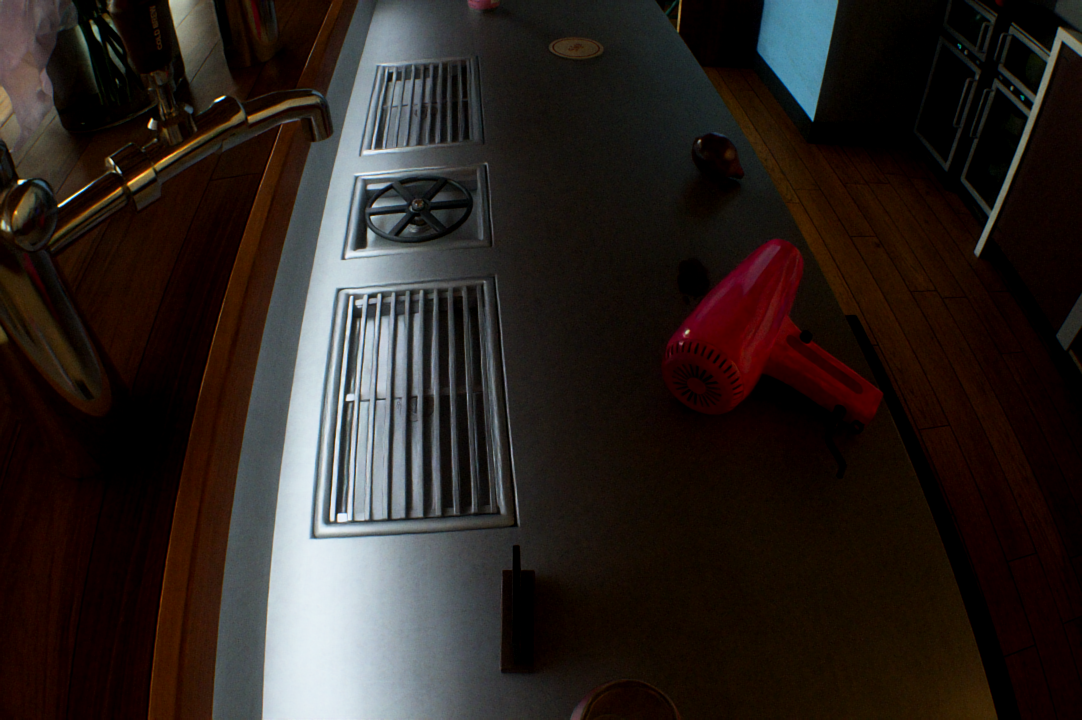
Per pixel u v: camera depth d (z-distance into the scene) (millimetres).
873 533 569
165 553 363
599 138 962
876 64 2360
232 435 447
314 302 757
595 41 1181
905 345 1929
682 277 775
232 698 423
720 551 565
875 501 589
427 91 1113
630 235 823
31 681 301
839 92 2461
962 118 2200
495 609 537
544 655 512
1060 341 1801
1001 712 1210
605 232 826
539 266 788
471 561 564
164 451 408
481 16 1274
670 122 995
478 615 533
